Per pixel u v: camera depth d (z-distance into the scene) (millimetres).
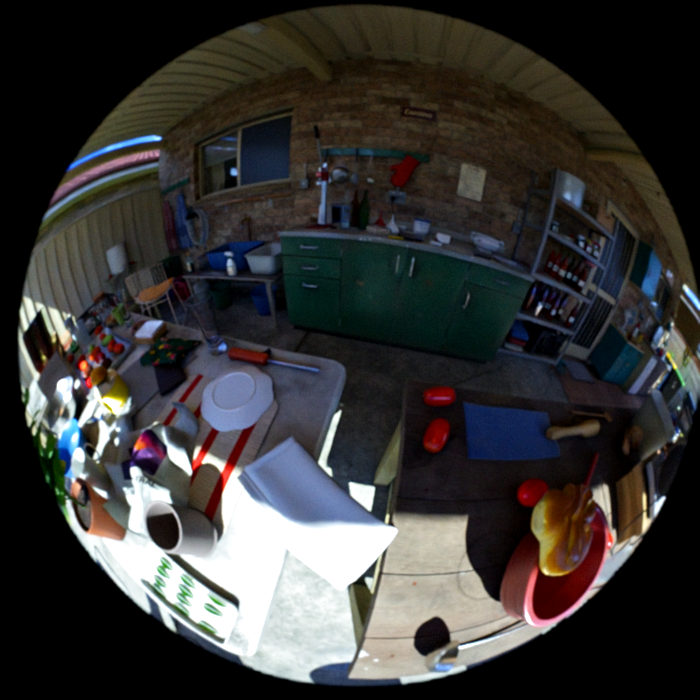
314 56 381
